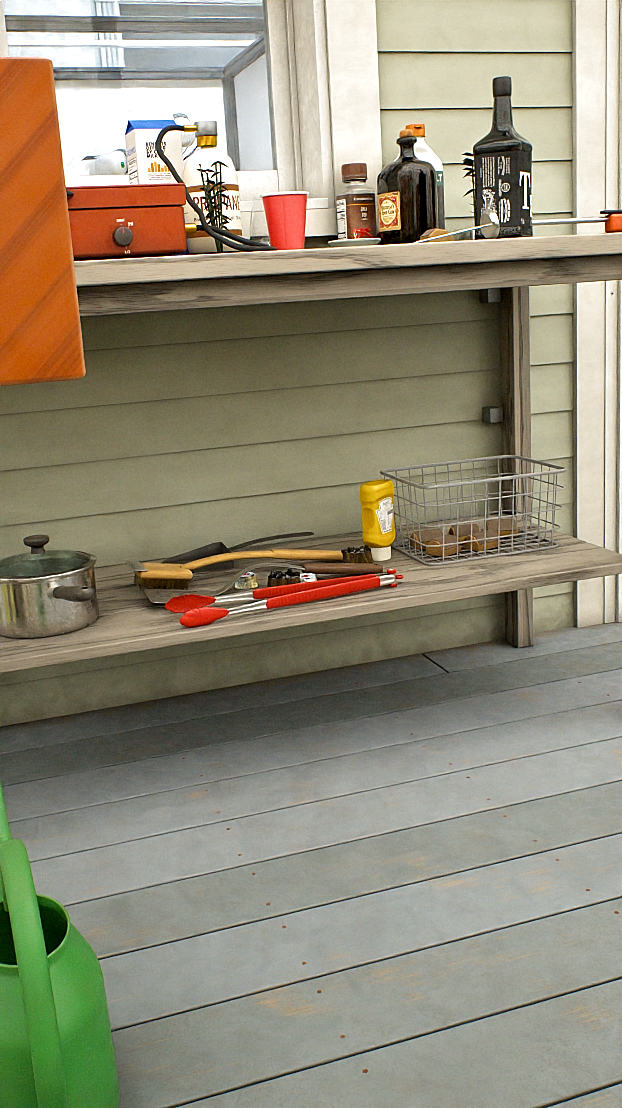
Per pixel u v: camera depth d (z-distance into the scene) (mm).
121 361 2084
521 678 2232
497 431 2371
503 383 2314
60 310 535
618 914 1400
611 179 2311
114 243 1613
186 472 2168
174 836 1673
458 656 2384
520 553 2026
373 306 2220
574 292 2353
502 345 2296
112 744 2032
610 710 2043
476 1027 1206
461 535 2109
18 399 2036
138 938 1414
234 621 1722
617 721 1992
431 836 1624
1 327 528
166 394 2121
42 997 961
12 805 1811
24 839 1694
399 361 2262
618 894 1444
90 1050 1047
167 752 1981
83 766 1944
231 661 2283
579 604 2511
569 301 2358
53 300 533
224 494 2200
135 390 2101
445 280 1702
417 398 2294
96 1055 1057
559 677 2224
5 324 528
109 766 1944
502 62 2203
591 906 1421
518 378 2273
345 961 1339
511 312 2243
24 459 2061
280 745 1980
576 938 1355
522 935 1368
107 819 1741
